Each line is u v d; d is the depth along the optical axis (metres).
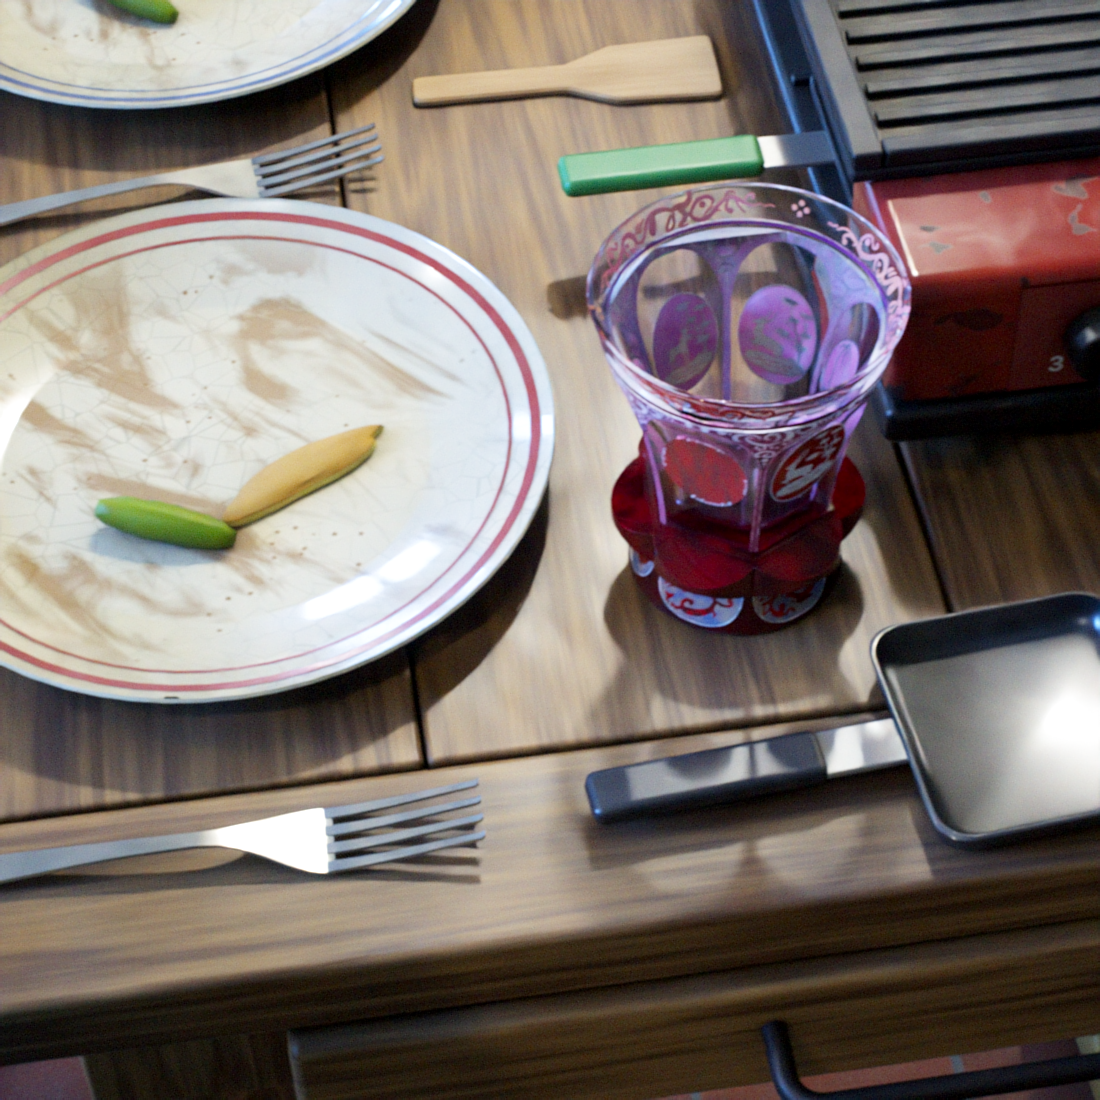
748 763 0.883
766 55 1.107
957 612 0.943
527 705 0.919
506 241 1.072
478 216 1.083
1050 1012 0.925
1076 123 0.951
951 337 0.938
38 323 1.026
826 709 0.916
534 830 0.885
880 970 0.892
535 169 1.101
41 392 1.011
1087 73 0.981
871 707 0.918
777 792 0.884
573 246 1.070
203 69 1.128
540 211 1.084
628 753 0.905
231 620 0.935
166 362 1.020
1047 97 0.969
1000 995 0.912
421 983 0.865
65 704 0.924
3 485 0.980
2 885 0.875
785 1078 0.887
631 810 0.873
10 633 0.921
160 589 0.946
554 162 1.103
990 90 0.977
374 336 1.025
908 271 0.925
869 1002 0.902
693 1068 0.918
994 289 0.925
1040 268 0.925
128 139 1.119
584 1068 0.907
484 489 0.963
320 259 1.044
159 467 0.984
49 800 0.897
